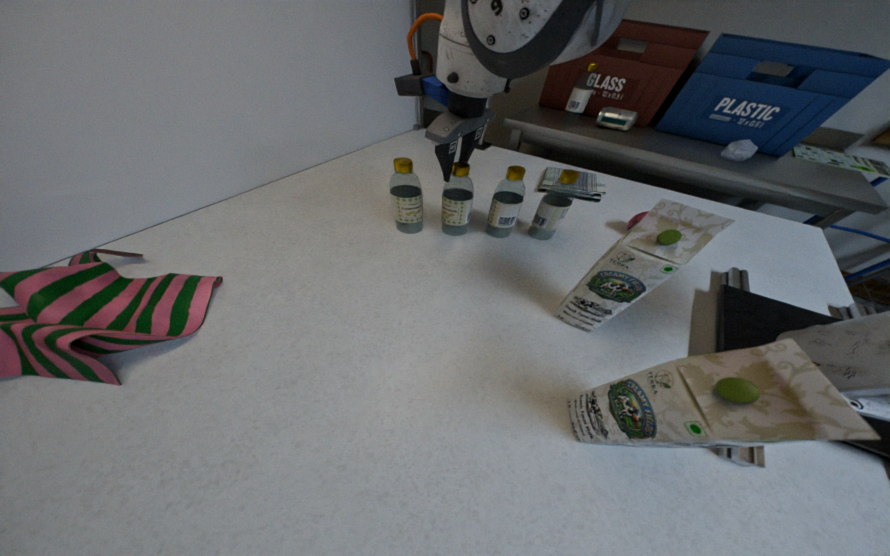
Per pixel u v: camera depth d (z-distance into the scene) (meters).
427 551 0.272
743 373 0.179
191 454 0.307
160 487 0.286
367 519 0.284
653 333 0.476
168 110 0.476
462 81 0.329
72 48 0.371
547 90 1.003
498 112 1.427
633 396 0.242
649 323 0.490
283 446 0.319
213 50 0.480
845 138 0.994
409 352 0.412
